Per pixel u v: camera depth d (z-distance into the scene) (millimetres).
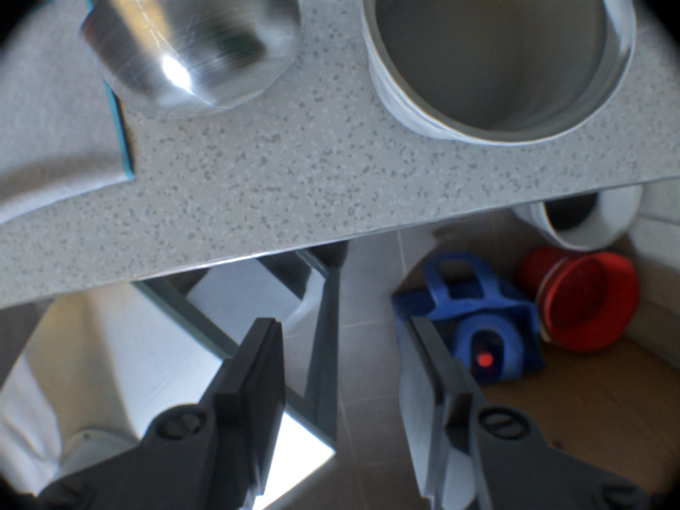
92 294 334
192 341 346
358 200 183
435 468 72
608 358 901
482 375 967
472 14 157
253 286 879
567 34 128
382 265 1122
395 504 1386
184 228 187
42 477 405
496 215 1078
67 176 172
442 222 1085
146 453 53
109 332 344
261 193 182
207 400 76
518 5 148
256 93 134
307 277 977
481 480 50
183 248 190
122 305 337
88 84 165
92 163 172
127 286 331
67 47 159
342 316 1168
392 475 1343
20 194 172
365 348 1198
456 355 901
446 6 156
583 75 117
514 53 161
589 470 54
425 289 1122
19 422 380
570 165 177
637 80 164
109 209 185
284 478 390
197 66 100
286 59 122
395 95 116
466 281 1122
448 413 67
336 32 162
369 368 1218
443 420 68
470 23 158
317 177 180
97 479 53
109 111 169
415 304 1071
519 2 146
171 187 181
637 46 159
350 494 1371
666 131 170
